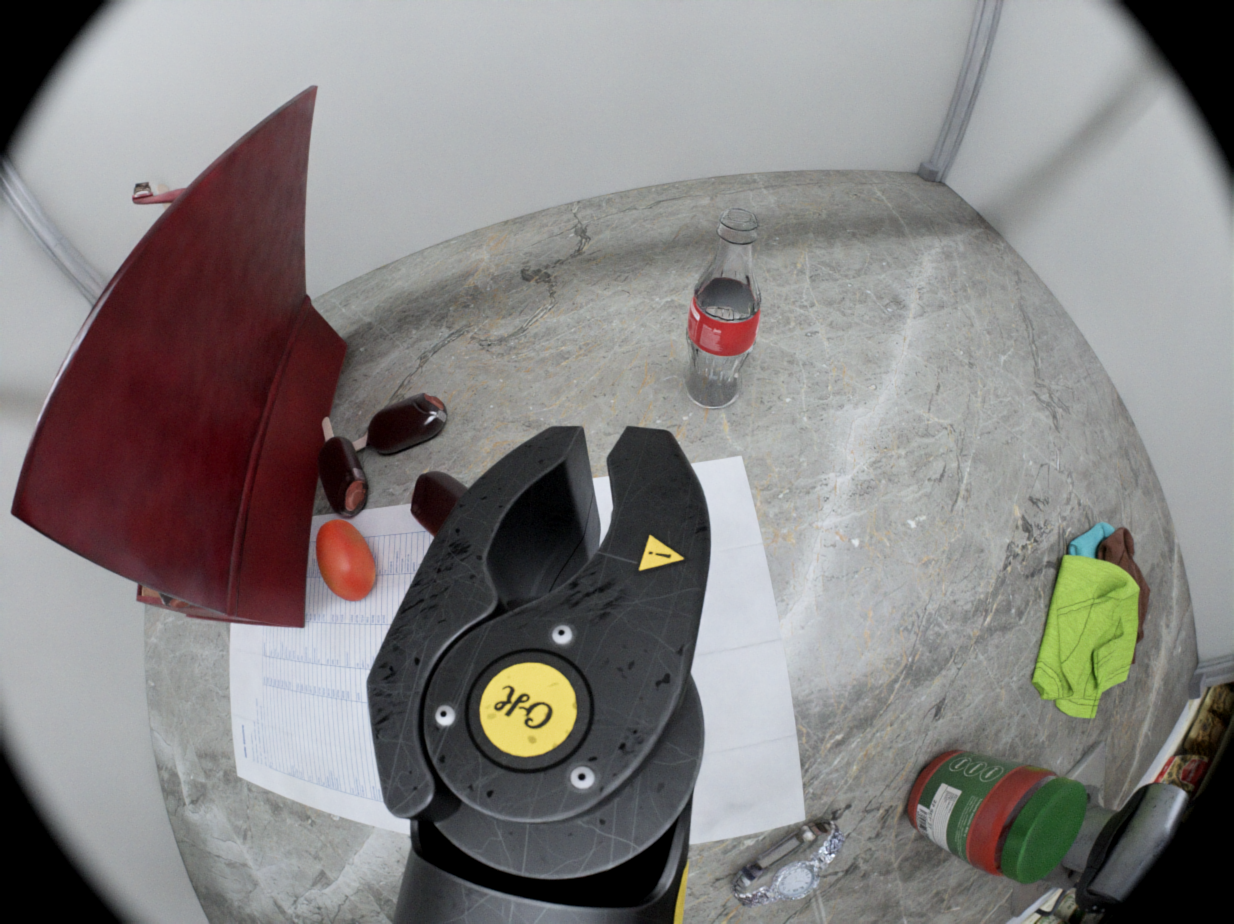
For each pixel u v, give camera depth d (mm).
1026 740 176
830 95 392
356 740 249
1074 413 293
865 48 315
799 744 225
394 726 60
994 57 242
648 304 405
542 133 408
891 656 240
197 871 141
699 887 183
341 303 485
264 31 163
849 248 423
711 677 255
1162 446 216
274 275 245
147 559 111
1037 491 268
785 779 215
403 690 66
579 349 389
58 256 156
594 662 70
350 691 268
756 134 452
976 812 116
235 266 173
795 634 260
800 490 306
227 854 170
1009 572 245
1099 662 165
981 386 324
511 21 269
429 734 59
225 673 275
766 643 260
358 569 279
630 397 359
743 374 357
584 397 364
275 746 242
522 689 66
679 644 71
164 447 129
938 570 261
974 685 214
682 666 67
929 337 356
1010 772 120
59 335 195
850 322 372
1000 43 212
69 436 56
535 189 478
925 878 144
